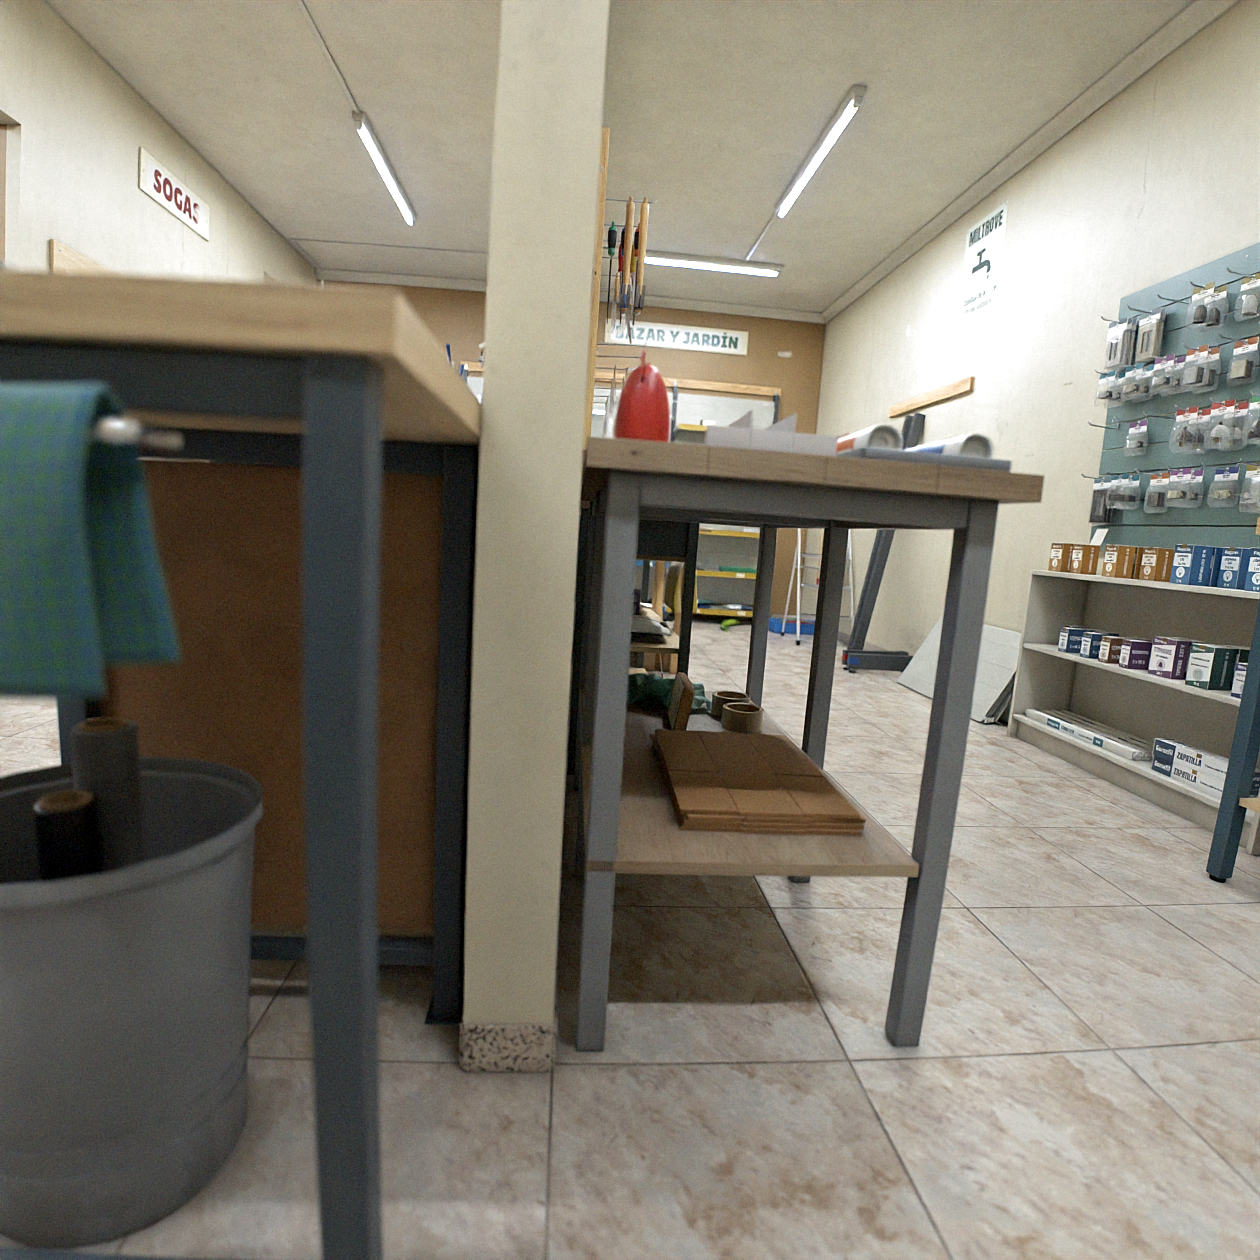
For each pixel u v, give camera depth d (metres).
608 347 6.052
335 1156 0.517
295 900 1.026
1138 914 1.471
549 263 0.801
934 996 1.166
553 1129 0.857
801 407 6.262
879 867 0.989
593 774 0.933
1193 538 2.323
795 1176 0.808
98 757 0.711
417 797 1.018
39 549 0.356
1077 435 2.948
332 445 0.441
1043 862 1.713
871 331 5.174
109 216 3.137
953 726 0.966
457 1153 0.811
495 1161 0.804
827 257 4.874
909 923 1.021
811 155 3.510
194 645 0.960
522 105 0.772
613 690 0.918
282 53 2.938
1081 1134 0.880
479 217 4.588
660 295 5.941
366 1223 0.529
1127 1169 0.825
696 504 0.896
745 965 1.230
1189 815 2.041
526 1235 0.716
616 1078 0.949
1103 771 2.404
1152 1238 0.732
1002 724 3.120
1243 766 1.589
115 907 0.606
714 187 3.988
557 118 0.778
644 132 3.462
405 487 0.952
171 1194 0.694
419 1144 0.819
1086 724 2.646
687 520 1.925
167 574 0.943
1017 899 1.518
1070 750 2.576
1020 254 3.380
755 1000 1.135
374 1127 0.539
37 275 0.406
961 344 3.913
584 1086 0.931
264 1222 0.702
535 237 0.795
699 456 0.853
